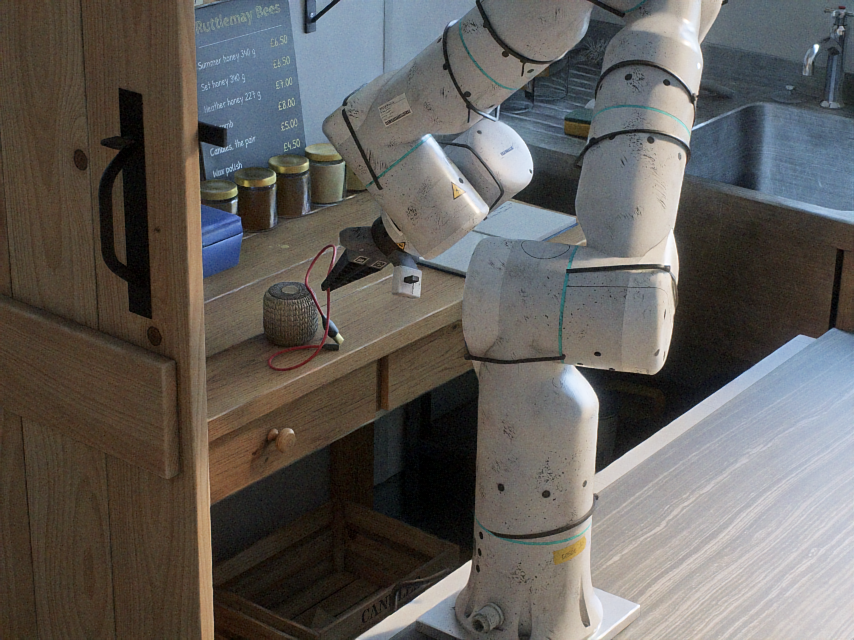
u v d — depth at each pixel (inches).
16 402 80.38
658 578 83.78
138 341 75.19
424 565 120.61
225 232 109.68
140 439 75.74
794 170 136.99
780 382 103.20
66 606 84.07
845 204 135.12
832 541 87.11
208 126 70.45
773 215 116.53
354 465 135.94
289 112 122.51
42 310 78.35
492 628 76.83
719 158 134.49
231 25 117.46
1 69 75.44
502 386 73.57
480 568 77.72
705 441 96.39
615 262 72.07
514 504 75.30
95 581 82.08
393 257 93.94
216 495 96.78
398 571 131.27
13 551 85.42
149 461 75.80
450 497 151.19
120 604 81.42
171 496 76.88
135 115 71.08
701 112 134.91
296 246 114.82
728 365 151.04
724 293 120.86
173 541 77.70
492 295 72.35
